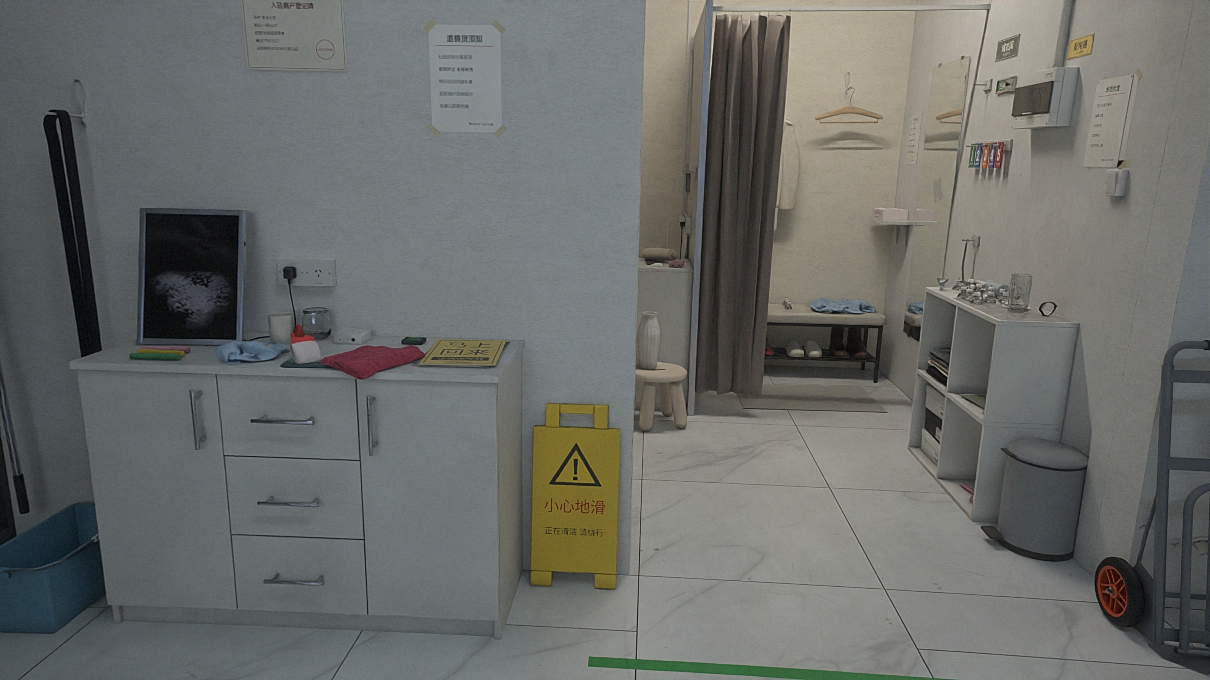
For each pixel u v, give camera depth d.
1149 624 2.310
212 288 2.320
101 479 2.205
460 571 2.198
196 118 2.373
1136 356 2.479
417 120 2.331
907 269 4.757
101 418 2.163
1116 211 2.675
